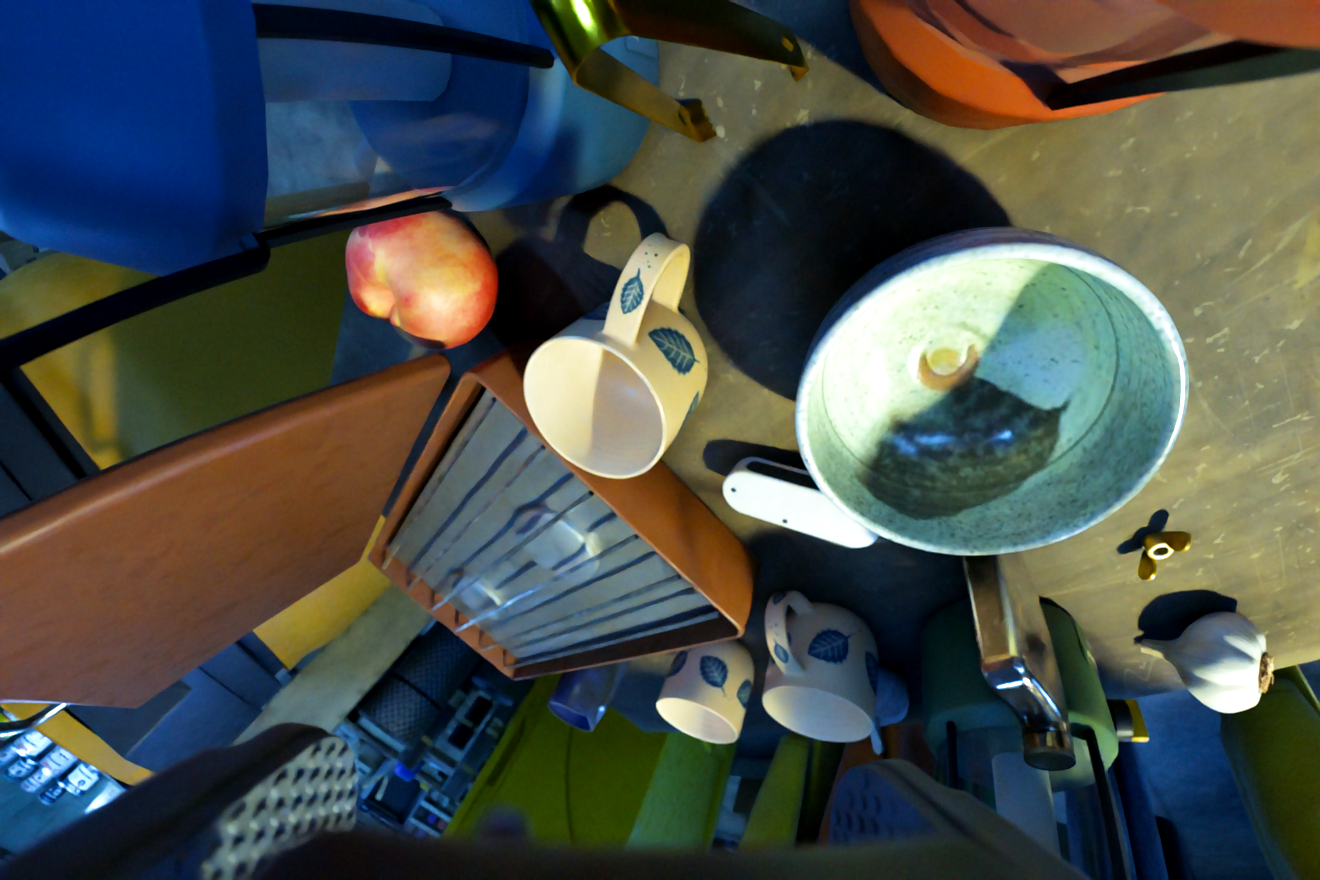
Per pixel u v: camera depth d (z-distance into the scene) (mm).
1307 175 121
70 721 418
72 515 117
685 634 367
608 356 288
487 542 430
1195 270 157
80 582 142
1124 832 290
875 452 223
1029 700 167
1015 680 164
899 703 353
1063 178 161
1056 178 162
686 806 1424
